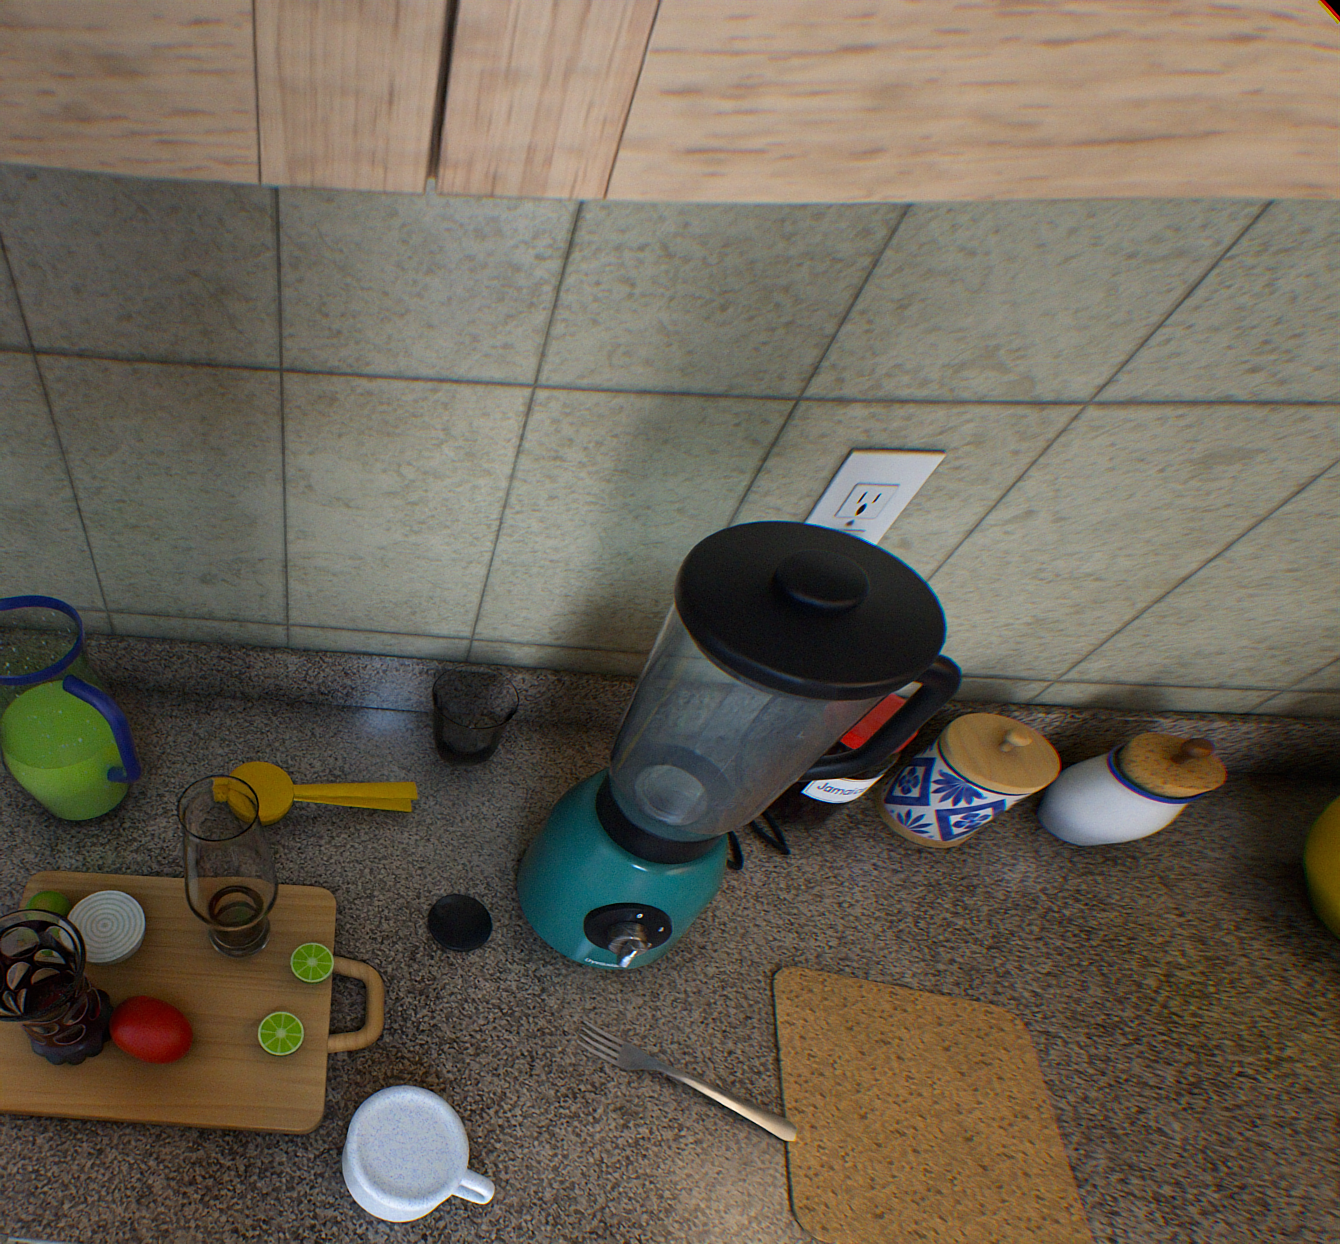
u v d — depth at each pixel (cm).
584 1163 62.5
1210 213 47.5
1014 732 70.5
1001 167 23.3
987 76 21.9
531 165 23.8
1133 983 71.5
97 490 68.5
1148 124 22.5
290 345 56.7
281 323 55.5
